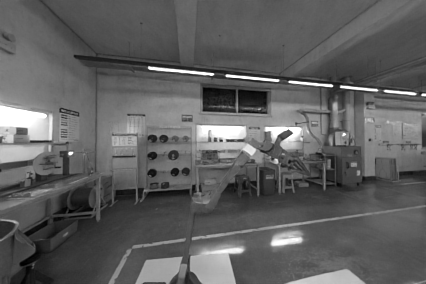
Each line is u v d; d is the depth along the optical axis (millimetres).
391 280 1263
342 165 3757
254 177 3952
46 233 1804
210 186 3200
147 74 3411
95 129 3164
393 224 2107
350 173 3809
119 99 3281
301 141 4078
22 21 1772
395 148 5085
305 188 3703
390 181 4271
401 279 1272
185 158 3572
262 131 4018
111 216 2335
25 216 1808
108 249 1625
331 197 3114
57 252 1582
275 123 4105
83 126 2802
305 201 2909
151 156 3187
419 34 2628
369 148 4476
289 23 2381
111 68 2944
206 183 3252
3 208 1047
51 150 2062
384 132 4984
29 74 1851
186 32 2212
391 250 1608
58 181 1745
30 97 1863
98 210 2174
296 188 3704
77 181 1745
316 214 2395
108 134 3227
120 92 3287
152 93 3430
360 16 2202
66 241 1755
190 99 3614
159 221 2190
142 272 669
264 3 2034
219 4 2048
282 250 1609
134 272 1341
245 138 3608
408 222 2159
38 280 1194
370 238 1806
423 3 1746
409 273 1329
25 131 1591
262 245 1686
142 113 3379
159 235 1865
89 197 2303
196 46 2959
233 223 2136
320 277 341
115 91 3266
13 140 1471
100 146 3192
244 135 3905
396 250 1608
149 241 1754
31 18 1873
